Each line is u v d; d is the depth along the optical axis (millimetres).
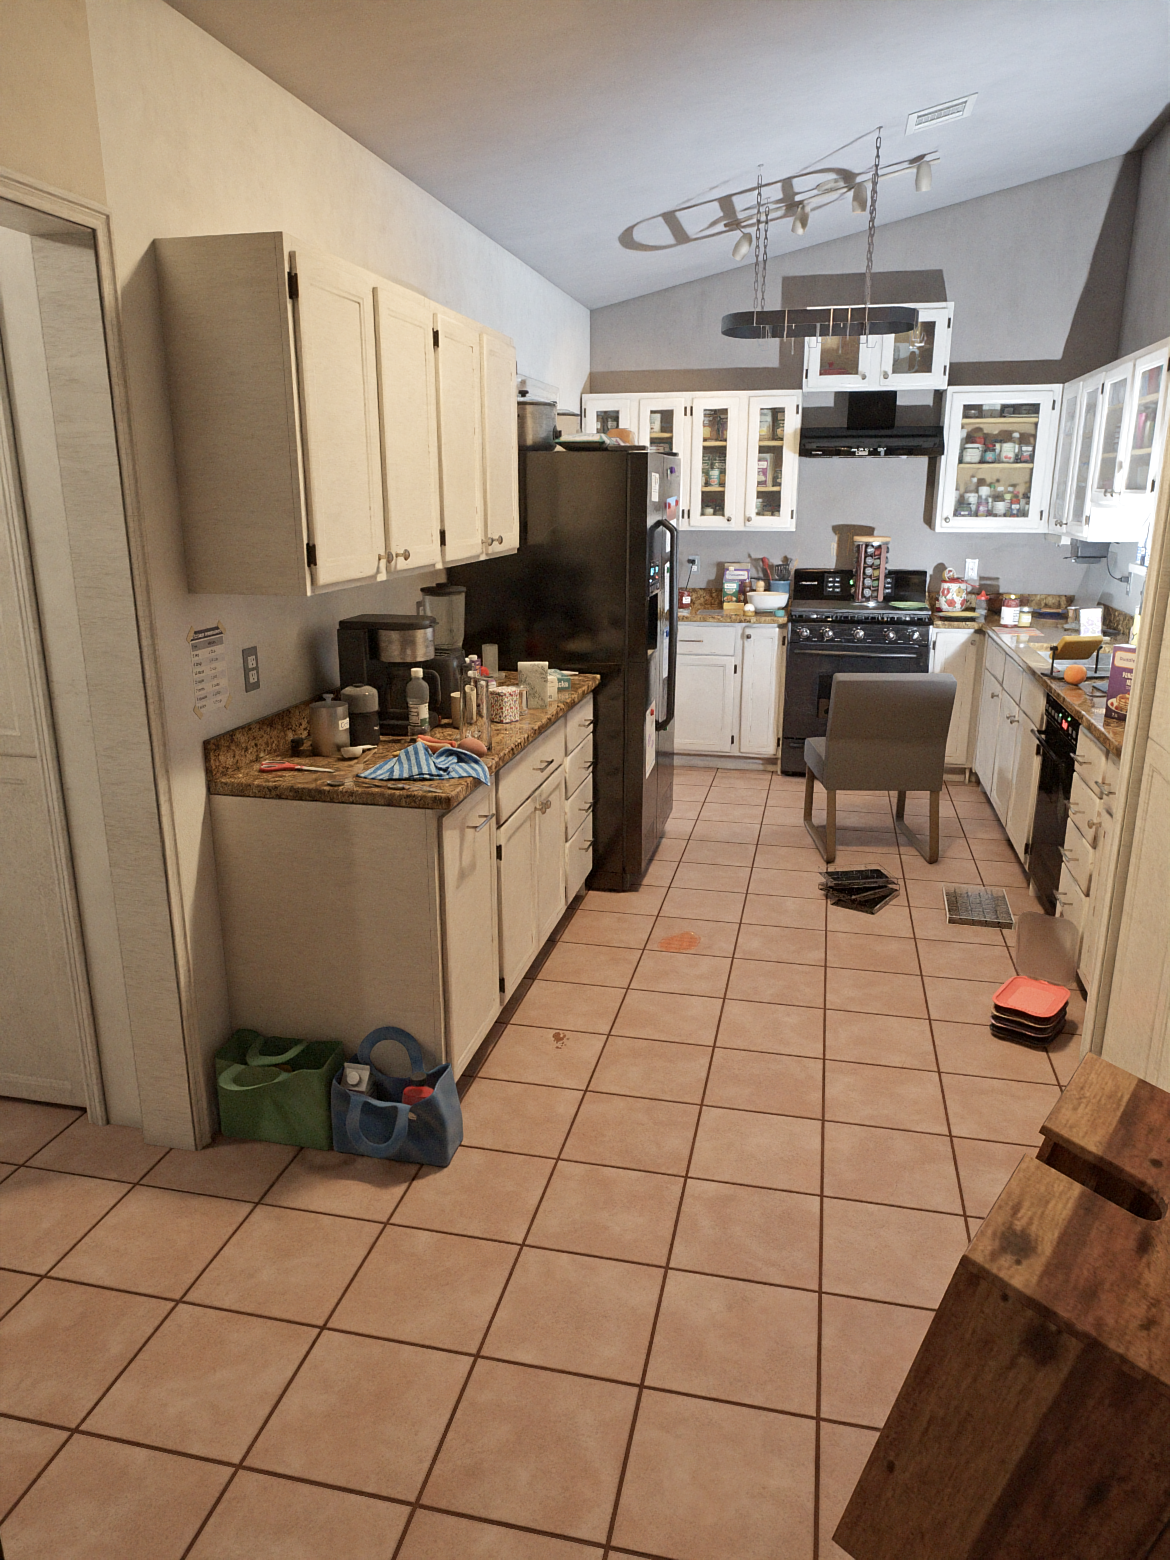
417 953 2633
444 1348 2072
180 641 2496
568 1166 2626
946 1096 2925
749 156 4199
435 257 3899
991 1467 1415
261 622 2849
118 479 2250
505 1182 2566
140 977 2582
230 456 2402
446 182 3731
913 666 5779
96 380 2202
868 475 6208
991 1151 2683
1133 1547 1315
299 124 2888
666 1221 2429
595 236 4809
